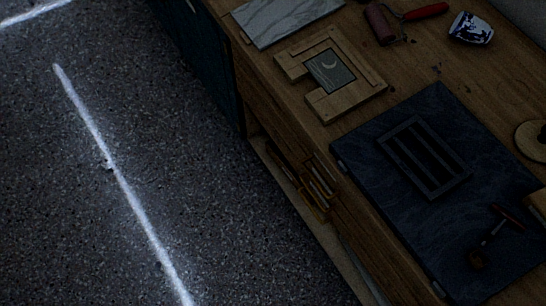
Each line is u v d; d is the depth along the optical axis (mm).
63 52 2136
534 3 1136
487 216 971
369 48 1187
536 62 1158
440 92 1094
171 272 1724
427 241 951
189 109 2009
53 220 1814
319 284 1697
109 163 1909
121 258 1748
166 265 1734
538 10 1136
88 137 1959
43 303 1691
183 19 1651
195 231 1785
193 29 1597
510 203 982
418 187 981
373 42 1194
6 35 2175
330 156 1065
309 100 1101
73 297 1696
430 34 1200
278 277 1709
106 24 2200
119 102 2027
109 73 2089
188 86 2057
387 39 1166
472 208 978
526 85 1133
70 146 1943
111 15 2221
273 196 1839
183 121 1985
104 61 2115
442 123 1061
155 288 1702
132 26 2195
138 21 2206
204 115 1995
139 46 2148
